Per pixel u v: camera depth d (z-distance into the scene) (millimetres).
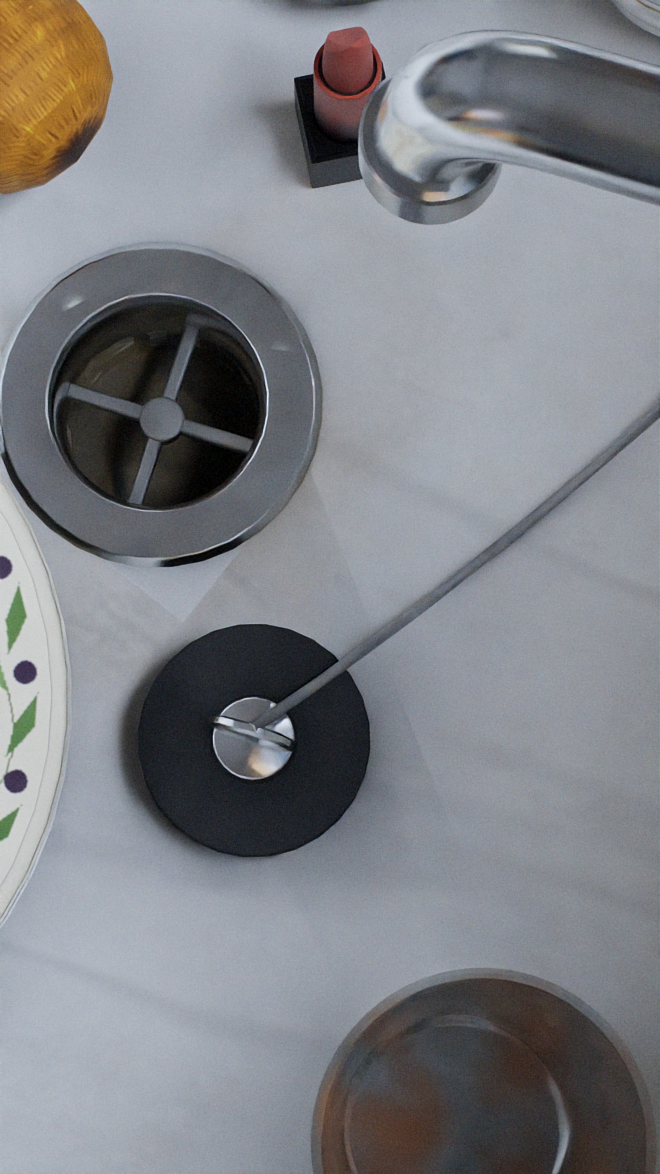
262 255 787
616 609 772
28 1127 753
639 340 782
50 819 741
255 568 774
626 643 770
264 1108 753
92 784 766
